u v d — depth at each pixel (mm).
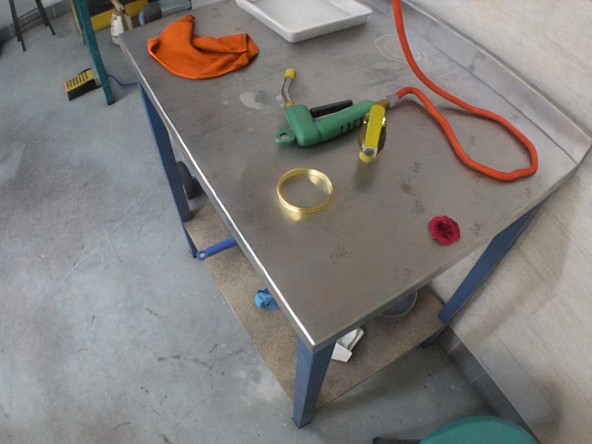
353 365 1090
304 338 455
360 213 536
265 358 1096
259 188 554
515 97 673
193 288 1449
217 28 803
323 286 475
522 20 593
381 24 831
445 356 1323
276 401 1231
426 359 1318
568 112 602
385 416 1206
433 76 723
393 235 518
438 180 573
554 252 762
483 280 956
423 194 557
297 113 606
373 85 694
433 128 636
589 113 564
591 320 720
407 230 523
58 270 1459
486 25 668
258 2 873
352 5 835
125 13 2263
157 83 689
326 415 1208
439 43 772
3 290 1387
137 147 1843
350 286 476
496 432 619
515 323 960
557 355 850
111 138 1879
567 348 812
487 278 998
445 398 1237
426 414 1207
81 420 1139
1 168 1767
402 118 646
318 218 529
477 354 1170
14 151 1837
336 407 1224
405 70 728
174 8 1367
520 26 604
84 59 2316
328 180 551
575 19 500
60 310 1363
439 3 737
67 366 1243
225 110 645
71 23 2654
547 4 531
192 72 701
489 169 575
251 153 591
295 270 486
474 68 727
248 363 1301
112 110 2002
